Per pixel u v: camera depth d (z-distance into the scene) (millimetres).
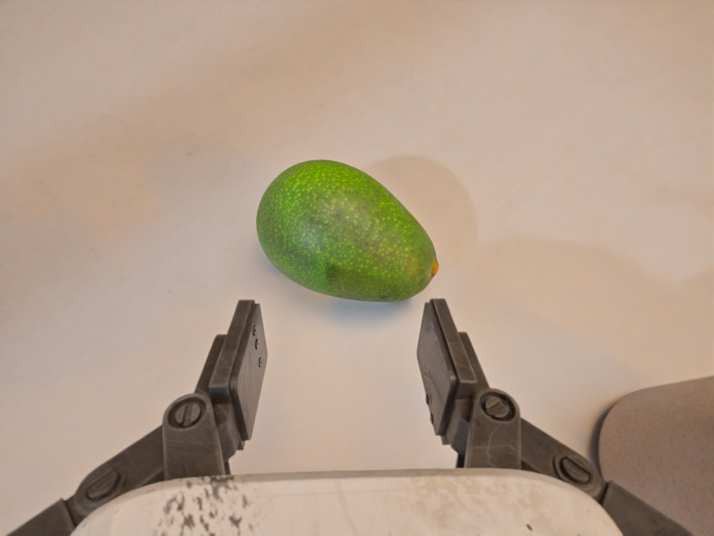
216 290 221
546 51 318
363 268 171
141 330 211
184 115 283
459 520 64
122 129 276
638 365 205
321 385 198
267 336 210
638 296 222
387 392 197
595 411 194
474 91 297
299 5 343
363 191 172
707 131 280
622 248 236
